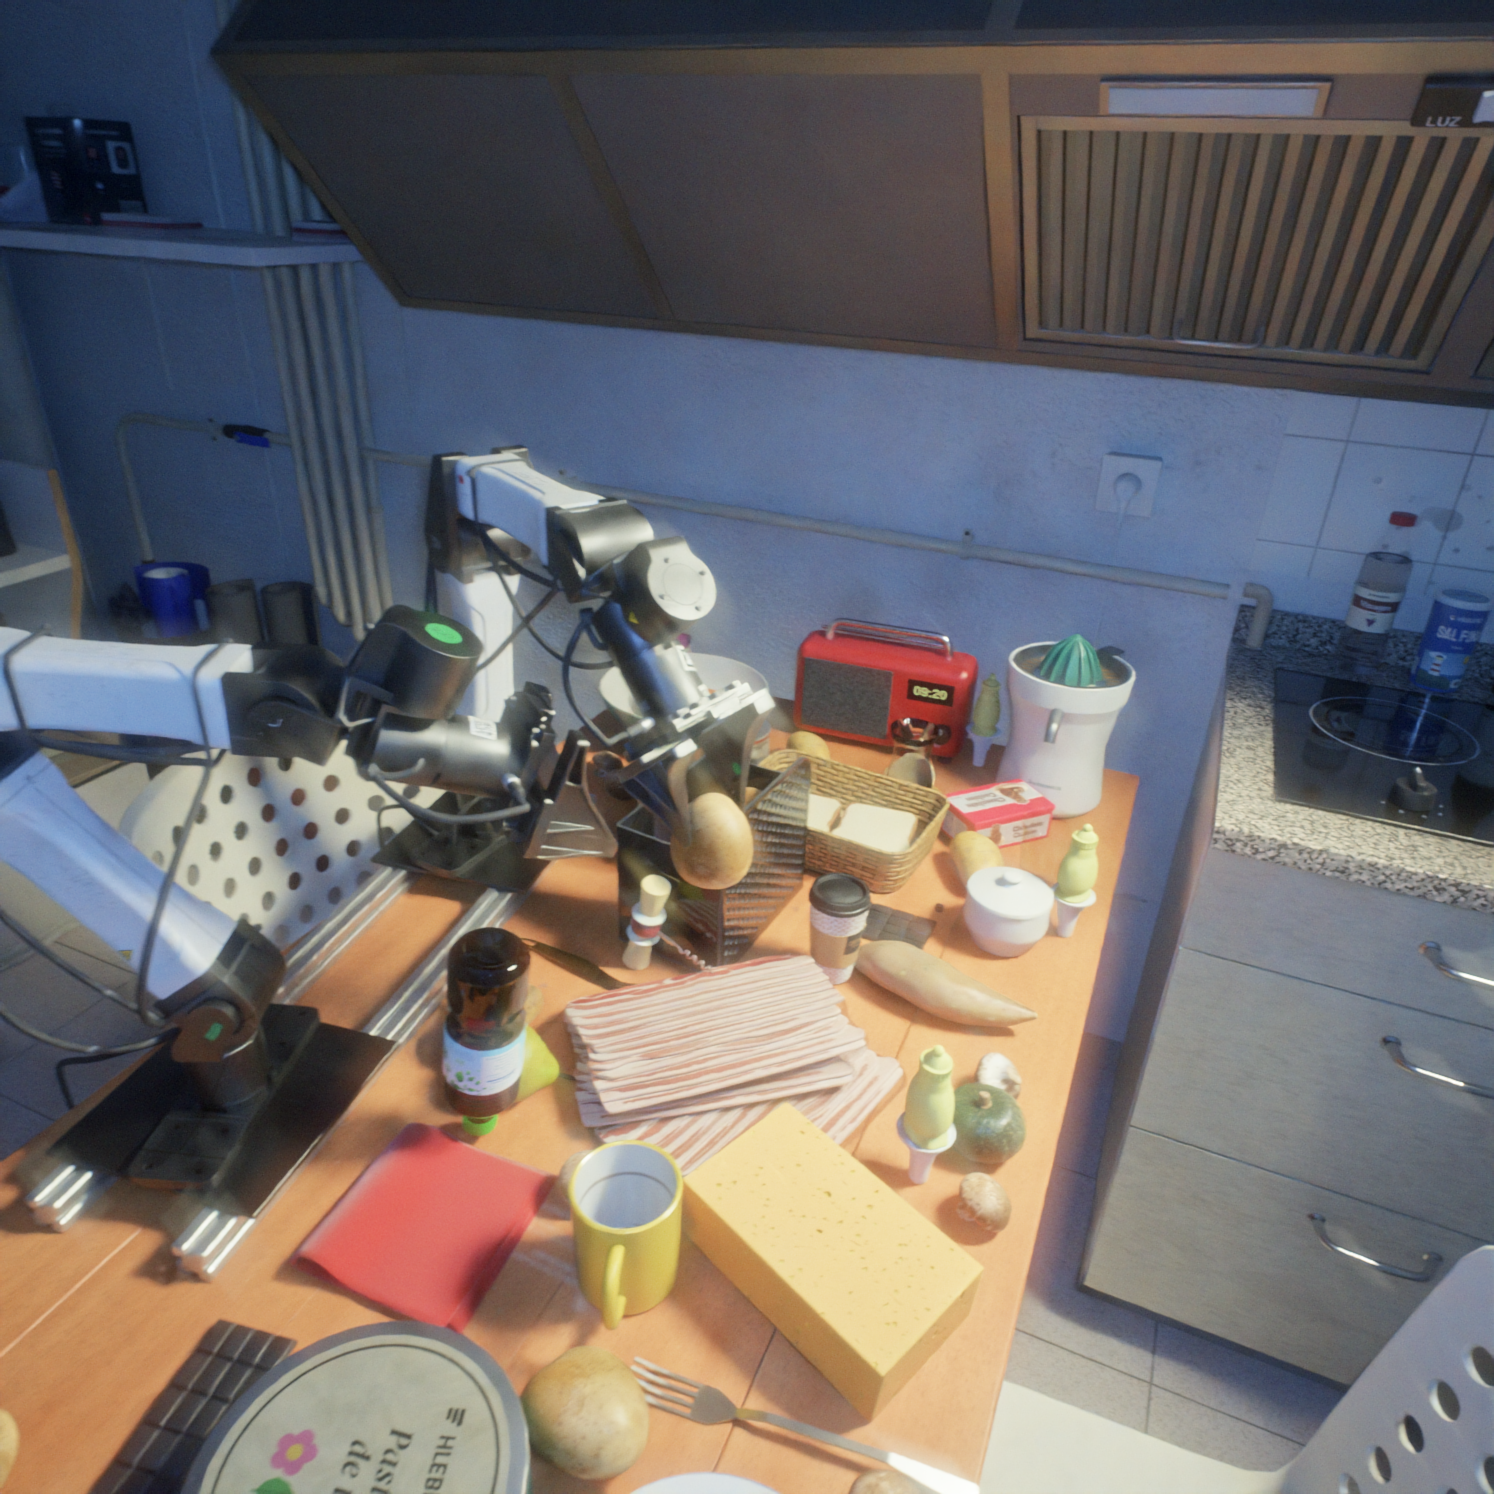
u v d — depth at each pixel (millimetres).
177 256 1642
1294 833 1109
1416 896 1066
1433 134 954
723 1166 816
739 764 905
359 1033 975
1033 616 1740
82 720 716
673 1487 661
